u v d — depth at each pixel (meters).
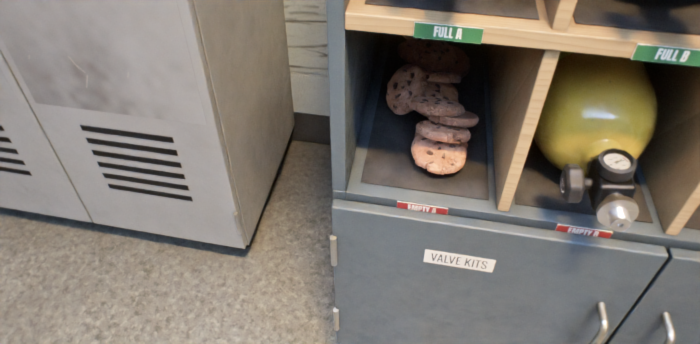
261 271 1.112
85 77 0.820
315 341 0.994
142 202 1.029
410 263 0.692
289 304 1.053
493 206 0.627
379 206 0.644
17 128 0.947
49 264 1.125
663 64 0.643
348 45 0.524
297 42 1.206
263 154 1.119
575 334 0.732
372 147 0.704
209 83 0.790
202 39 0.745
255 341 0.994
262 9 0.997
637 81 0.562
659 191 0.616
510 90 0.620
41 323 1.021
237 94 0.914
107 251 1.151
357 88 0.643
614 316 0.684
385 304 0.777
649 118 0.563
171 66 0.768
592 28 0.453
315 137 1.399
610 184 0.519
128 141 0.908
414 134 0.723
